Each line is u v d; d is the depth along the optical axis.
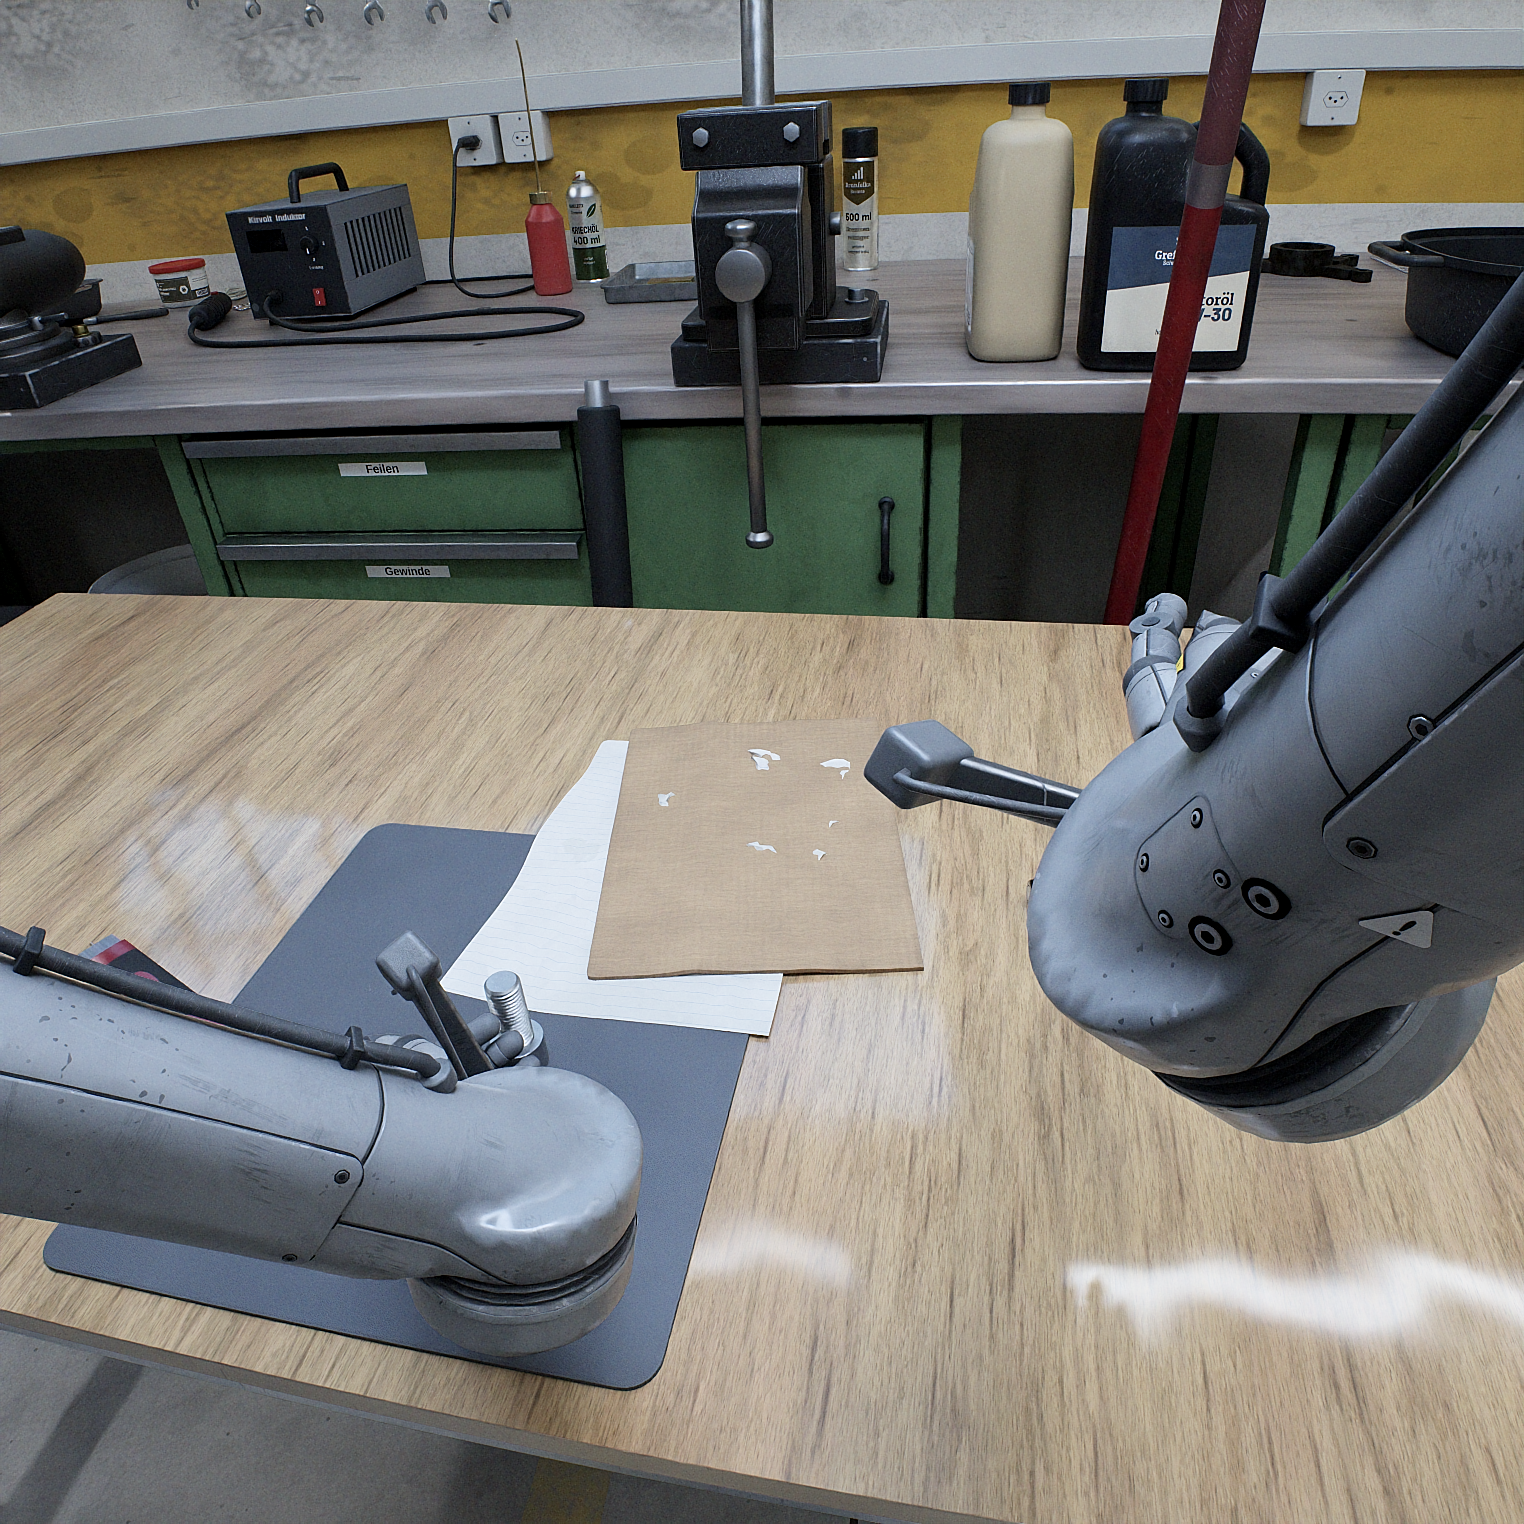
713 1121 0.566
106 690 1.037
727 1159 0.549
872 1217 0.516
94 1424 1.124
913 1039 0.609
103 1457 1.094
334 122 1.971
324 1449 1.096
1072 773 0.820
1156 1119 0.552
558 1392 0.454
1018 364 1.282
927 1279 0.488
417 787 0.858
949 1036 0.609
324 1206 0.297
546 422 1.383
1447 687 0.128
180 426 1.408
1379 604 0.141
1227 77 0.853
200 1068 0.282
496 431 1.366
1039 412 1.234
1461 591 0.123
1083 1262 0.489
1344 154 1.791
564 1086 0.376
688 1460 0.427
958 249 1.975
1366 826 0.148
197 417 1.397
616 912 0.707
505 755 0.891
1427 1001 0.193
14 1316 0.497
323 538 1.514
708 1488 0.462
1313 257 1.657
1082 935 0.224
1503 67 1.653
